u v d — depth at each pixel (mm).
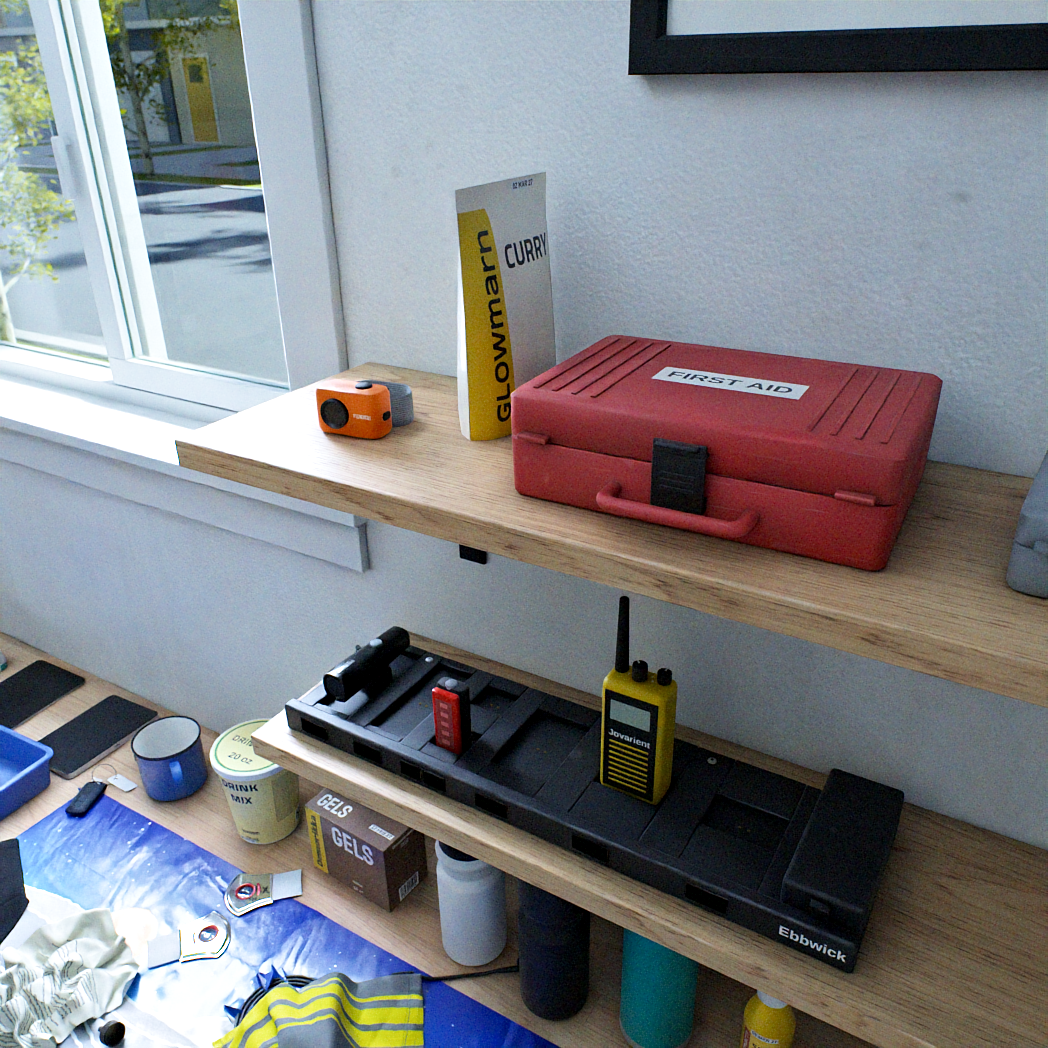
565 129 733
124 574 1357
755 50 620
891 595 512
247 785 1127
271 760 904
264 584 1185
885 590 517
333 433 753
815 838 708
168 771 1235
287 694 1258
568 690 962
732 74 653
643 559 554
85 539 1376
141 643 1412
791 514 542
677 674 892
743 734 878
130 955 1033
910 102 603
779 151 657
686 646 873
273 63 836
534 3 707
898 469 503
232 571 1211
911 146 613
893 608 500
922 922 697
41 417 1288
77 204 1218
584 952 935
